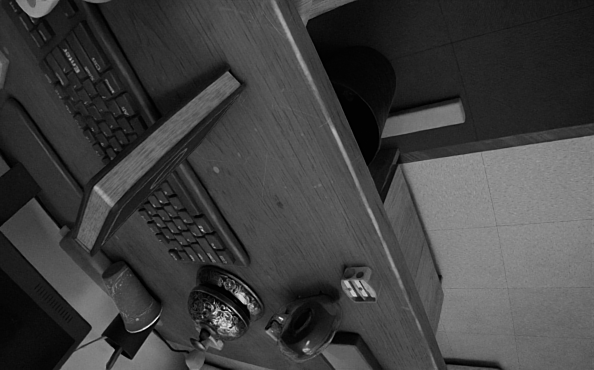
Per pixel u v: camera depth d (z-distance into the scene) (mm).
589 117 807
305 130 280
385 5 874
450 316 1503
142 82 323
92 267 639
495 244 1174
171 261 534
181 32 270
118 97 321
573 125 837
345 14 932
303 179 312
